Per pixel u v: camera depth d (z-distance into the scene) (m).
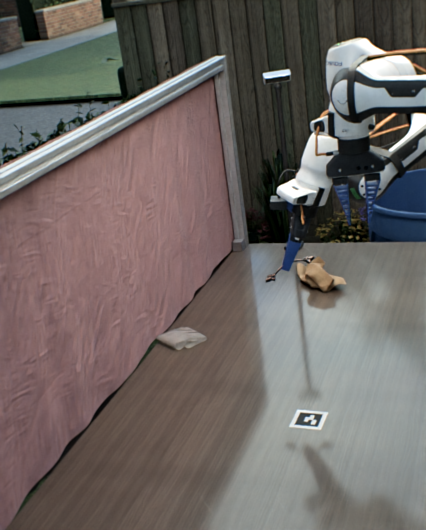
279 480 1.800
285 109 4.898
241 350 2.373
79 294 2.087
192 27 4.895
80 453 1.999
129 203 2.350
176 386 2.231
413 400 2.022
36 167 1.821
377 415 1.981
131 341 2.336
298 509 1.706
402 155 1.969
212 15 4.834
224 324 2.546
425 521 1.630
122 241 2.297
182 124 2.691
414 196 3.688
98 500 1.821
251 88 4.915
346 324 2.440
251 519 1.696
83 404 2.090
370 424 1.951
